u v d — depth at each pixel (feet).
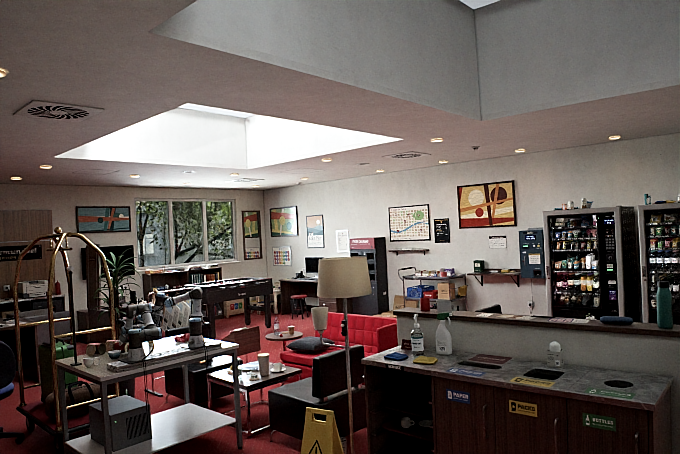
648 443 6.758
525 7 15.930
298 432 12.843
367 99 13.510
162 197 33.132
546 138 21.311
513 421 8.052
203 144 24.596
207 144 24.765
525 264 24.825
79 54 9.025
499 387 8.202
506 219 26.394
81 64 9.545
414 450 11.047
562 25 15.188
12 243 26.378
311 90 12.366
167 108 13.264
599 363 8.534
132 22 7.850
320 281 11.321
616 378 7.864
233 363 13.268
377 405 10.297
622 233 19.982
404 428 10.209
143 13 7.561
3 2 6.826
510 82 16.368
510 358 9.466
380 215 31.946
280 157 24.781
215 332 27.767
